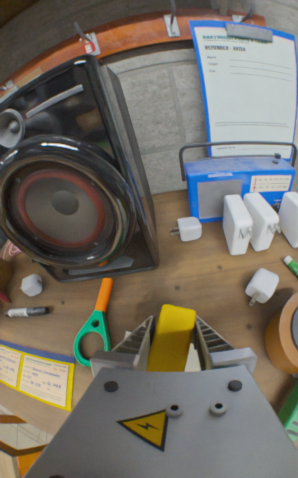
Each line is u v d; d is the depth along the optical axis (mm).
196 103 296
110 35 166
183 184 457
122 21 143
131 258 291
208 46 164
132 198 178
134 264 279
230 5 97
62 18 118
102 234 229
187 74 247
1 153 125
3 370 190
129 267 284
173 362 110
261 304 212
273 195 279
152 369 106
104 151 147
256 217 244
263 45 136
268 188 269
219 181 274
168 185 460
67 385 179
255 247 269
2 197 150
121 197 168
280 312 157
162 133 354
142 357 95
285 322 143
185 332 126
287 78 175
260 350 170
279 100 217
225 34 138
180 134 356
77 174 163
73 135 131
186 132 350
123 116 192
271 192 274
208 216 340
